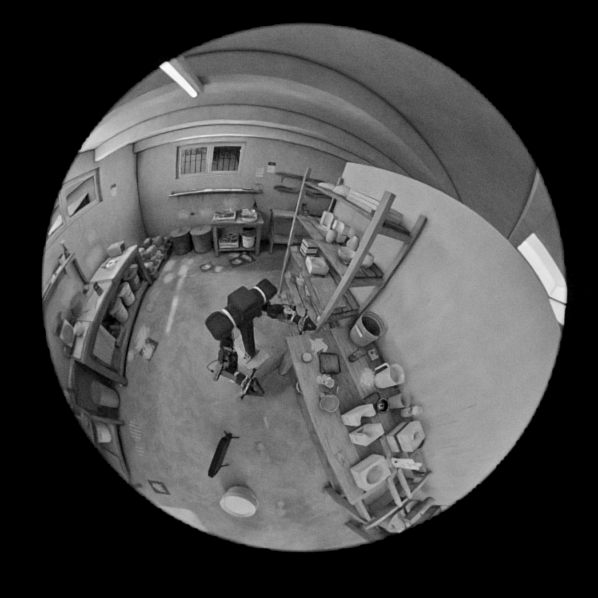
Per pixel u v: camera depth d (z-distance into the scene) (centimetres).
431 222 59.4
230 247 262.0
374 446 48.3
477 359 33.4
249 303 59.9
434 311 63.2
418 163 79.3
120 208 92.0
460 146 28.0
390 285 94.2
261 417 108.1
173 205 194.5
